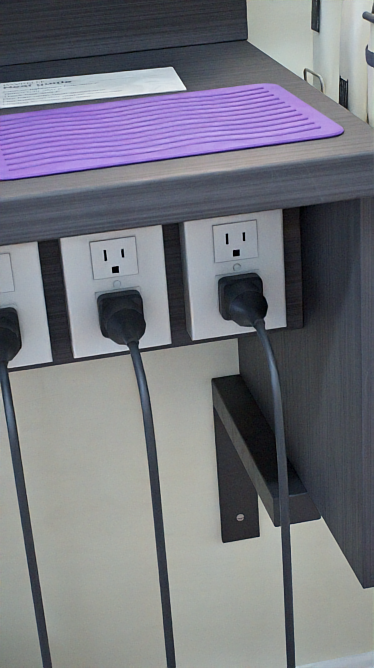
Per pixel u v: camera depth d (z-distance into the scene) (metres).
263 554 1.311
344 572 1.345
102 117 0.822
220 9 1.043
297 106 0.817
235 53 1.010
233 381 1.196
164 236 0.875
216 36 1.052
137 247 0.850
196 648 1.344
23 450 1.198
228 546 1.297
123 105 0.850
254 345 1.120
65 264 0.844
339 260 0.811
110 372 1.183
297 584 1.338
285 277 0.909
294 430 1.012
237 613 1.336
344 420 0.857
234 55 1.002
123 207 0.697
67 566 1.264
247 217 0.859
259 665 1.373
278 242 0.872
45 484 1.219
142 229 0.845
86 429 1.203
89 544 1.259
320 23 0.981
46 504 1.228
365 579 0.870
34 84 0.944
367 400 0.809
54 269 0.868
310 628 1.367
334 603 1.360
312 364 0.922
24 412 1.181
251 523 1.282
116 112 0.836
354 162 0.716
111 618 1.303
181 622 1.325
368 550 0.860
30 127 0.813
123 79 0.939
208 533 1.285
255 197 0.711
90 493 1.234
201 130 0.771
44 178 0.709
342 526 0.904
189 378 1.205
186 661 1.348
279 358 1.028
